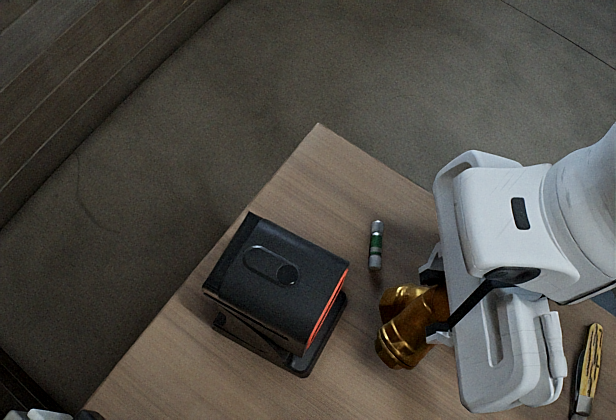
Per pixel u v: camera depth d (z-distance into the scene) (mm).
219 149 1645
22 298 1424
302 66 1787
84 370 1352
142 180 1592
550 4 1978
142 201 1564
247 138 1664
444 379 537
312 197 618
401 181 631
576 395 521
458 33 1881
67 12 1264
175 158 1627
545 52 1867
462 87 1778
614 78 1837
